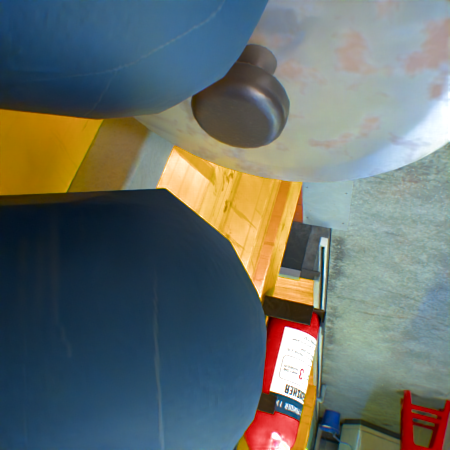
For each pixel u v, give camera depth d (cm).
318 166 17.6
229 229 75.1
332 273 257.8
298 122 15.8
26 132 24.1
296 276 209.0
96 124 30.0
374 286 256.9
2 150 22.8
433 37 12.0
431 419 394.8
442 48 12.1
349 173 17.7
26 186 24.8
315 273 208.5
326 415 575.6
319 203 203.0
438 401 411.0
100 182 23.2
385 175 175.7
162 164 26.3
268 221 88.1
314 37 12.8
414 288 245.7
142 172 24.2
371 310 285.7
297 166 17.9
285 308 82.1
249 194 79.6
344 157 16.7
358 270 246.2
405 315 277.8
